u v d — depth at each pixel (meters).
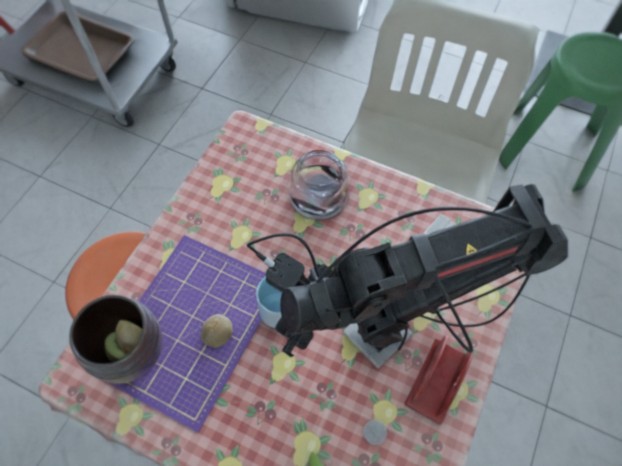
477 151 1.499
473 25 1.261
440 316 0.784
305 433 0.853
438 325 0.940
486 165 1.485
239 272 0.983
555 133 2.093
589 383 1.632
